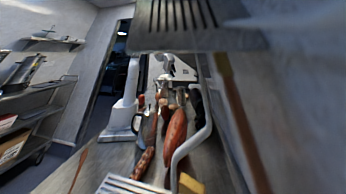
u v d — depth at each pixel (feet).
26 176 3.272
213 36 0.386
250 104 0.500
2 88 3.497
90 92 4.933
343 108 0.186
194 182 0.799
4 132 3.034
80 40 6.383
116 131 1.358
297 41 0.247
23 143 3.458
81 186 0.836
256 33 0.355
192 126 1.496
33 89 3.891
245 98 0.541
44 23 5.276
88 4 7.928
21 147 3.409
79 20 7.069
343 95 0.184
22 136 3.453
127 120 1.447
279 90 0.319
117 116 1.458
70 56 6.223
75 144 3.915
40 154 3.705
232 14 0.420
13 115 3.424
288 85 0.287
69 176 0.907
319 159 0.236
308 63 0.231
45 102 4.913
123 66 11.774
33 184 3.063
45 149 3.751
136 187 0.746
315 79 0.222
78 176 0.905
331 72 0.195
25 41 4.570
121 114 1.471
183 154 0.731
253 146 0.283
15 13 4.406
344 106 0.184
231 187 0.811
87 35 7.343
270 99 0.363
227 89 0.372
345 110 0.184
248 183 0.661
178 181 0.856
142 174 0.897
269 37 0.329
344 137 0.190
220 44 0.363
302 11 0.228
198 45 0.380
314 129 0.238
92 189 0.816
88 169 0.959
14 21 4.350
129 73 1.846
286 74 0.288
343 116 0.187
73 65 6.109
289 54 0.271
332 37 0.187
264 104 0.398
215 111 1.463
